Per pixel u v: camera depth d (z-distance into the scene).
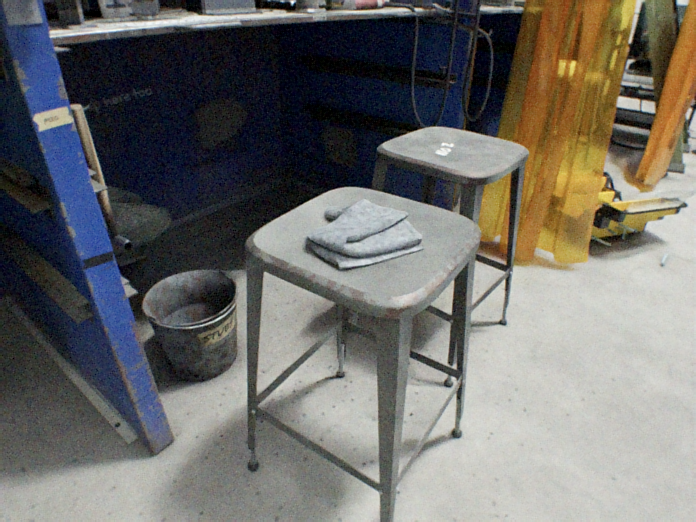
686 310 1.532
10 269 1.310
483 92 3.055
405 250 0.682
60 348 1.293
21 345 1.354
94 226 0.739
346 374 1.276
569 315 1.510
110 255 0.778
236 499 0.953
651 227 2.088
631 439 1.080
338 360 1.324
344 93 2.031
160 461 1.027
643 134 3.530
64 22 0.808
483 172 0.979
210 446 1.066
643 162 2.918
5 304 1.532
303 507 0.940
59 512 0.910
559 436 1.093
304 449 1.064
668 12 2.329
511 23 2.751
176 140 1.911
